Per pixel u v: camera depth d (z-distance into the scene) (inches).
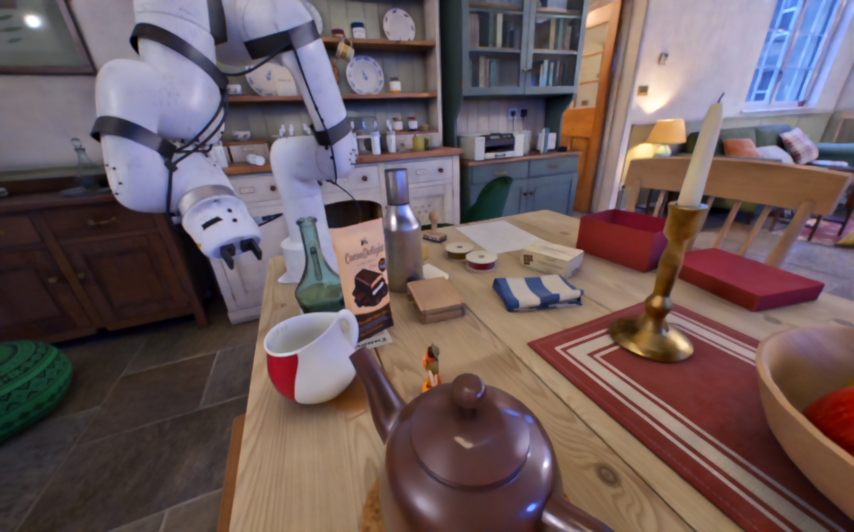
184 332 73.35
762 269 21.81
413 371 16.10
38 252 58.58
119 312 67.02
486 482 6.66
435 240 33.60
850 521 9.36
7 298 59.42
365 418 13.64
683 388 14.12
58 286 61.52
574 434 12.47
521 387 14.79
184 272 68.89
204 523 36.92
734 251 99.52
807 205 25.75
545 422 13.02
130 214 61.67
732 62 134.29
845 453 7.80
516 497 6.70
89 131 68.14
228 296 72.82
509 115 101.77
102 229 60.88
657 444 11.83
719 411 12.98
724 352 16.10
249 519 10.29
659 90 124.64
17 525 37.81
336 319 14.37
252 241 16.35
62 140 67.09
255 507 10.61
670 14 113.57
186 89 15.14
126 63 13.73
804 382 12.21
